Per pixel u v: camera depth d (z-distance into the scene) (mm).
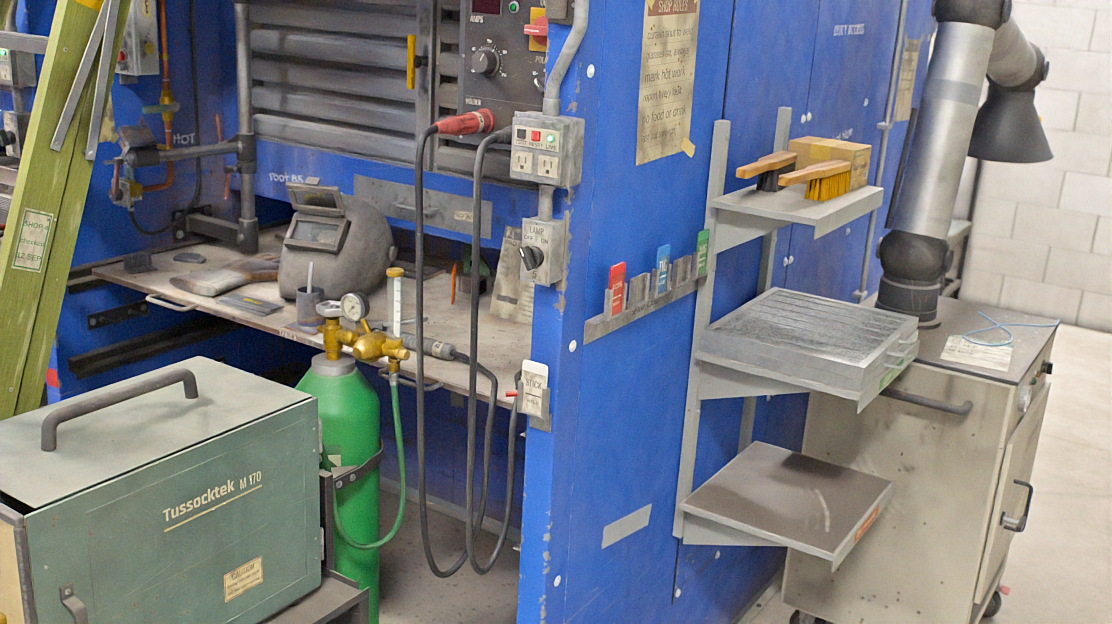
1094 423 4473
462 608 2961
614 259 1904
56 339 2652
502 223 2503
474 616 2929
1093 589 3228
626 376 2046
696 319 2246
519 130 1676
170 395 1784
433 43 2503
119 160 2462
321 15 2679
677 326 2194
